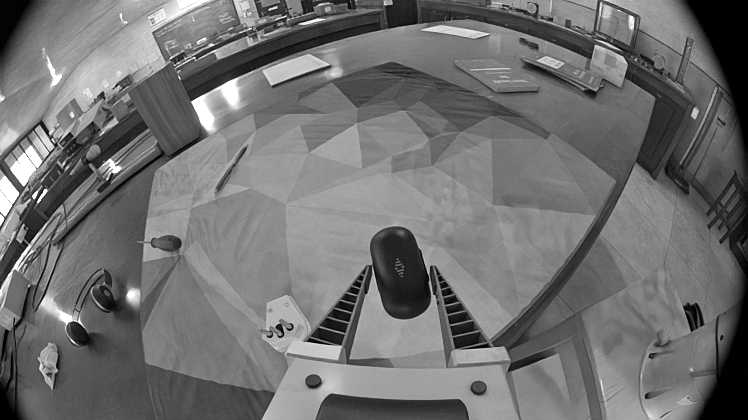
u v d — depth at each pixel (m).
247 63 1.675
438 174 0.355
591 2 1.233
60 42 1.685
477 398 0.069
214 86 1.654
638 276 0.869
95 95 5.070
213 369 0.224
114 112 1.264
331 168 0.399
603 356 0.238
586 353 0.266
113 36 4.274
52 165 2.191
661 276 0.265
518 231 0.275
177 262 0.328
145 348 0.241
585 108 0.441
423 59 0.693
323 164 0.409
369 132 0.449
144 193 0.483
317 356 0.104
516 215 0.290
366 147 0.420
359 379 0.084
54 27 1.090
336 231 0.320
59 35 1.439
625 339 0.236
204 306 0.276
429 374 0.084
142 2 3.348
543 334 0.404
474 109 0.460
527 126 0.406
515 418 0.056
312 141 0.459
